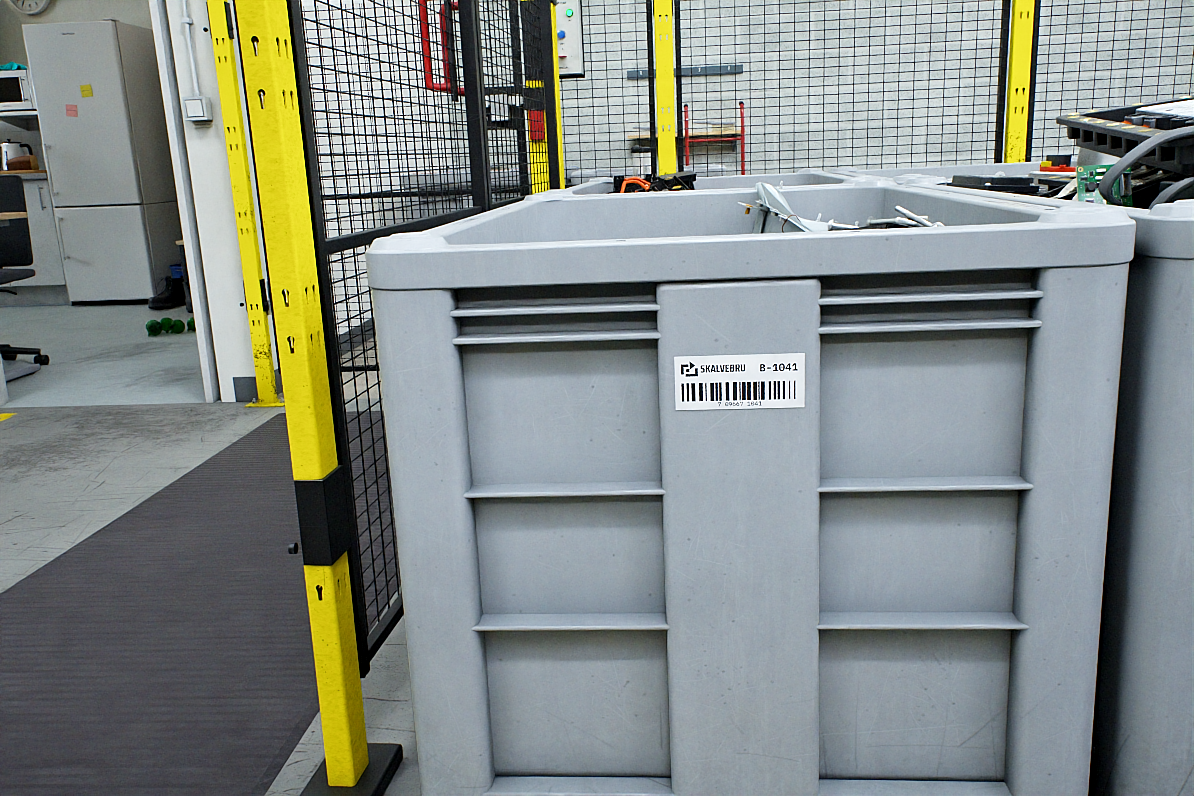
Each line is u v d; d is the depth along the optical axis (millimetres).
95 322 6204
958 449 1082
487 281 1042
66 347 5337
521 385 1101
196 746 1572
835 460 1095
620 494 1092
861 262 1009
